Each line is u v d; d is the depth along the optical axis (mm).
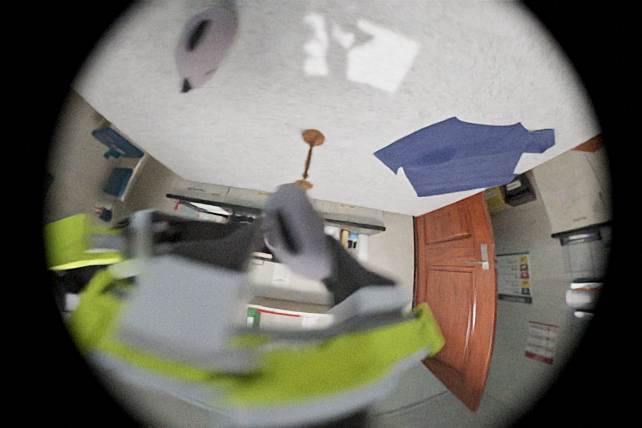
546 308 495
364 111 237
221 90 197
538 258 712
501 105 137
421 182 432
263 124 287
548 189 529
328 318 1085
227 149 375
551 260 579
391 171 409
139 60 92
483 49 83
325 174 478
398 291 74
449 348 642
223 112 247
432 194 475
